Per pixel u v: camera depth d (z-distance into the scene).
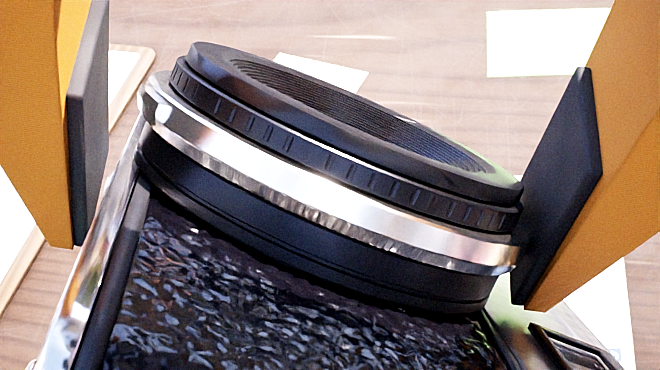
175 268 0.113
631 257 0.527
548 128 0.147
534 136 0.594
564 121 0.140
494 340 0.135
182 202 0.131
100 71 0.135
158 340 0.097
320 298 0.122
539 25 0.657
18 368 0.534
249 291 0.115
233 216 0.128
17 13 0.108
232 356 0.100
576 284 0.146
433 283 0.131
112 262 0.108
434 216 0.131
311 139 0.125
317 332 0.113
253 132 0.127
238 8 0.712
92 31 0.128
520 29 0.656
